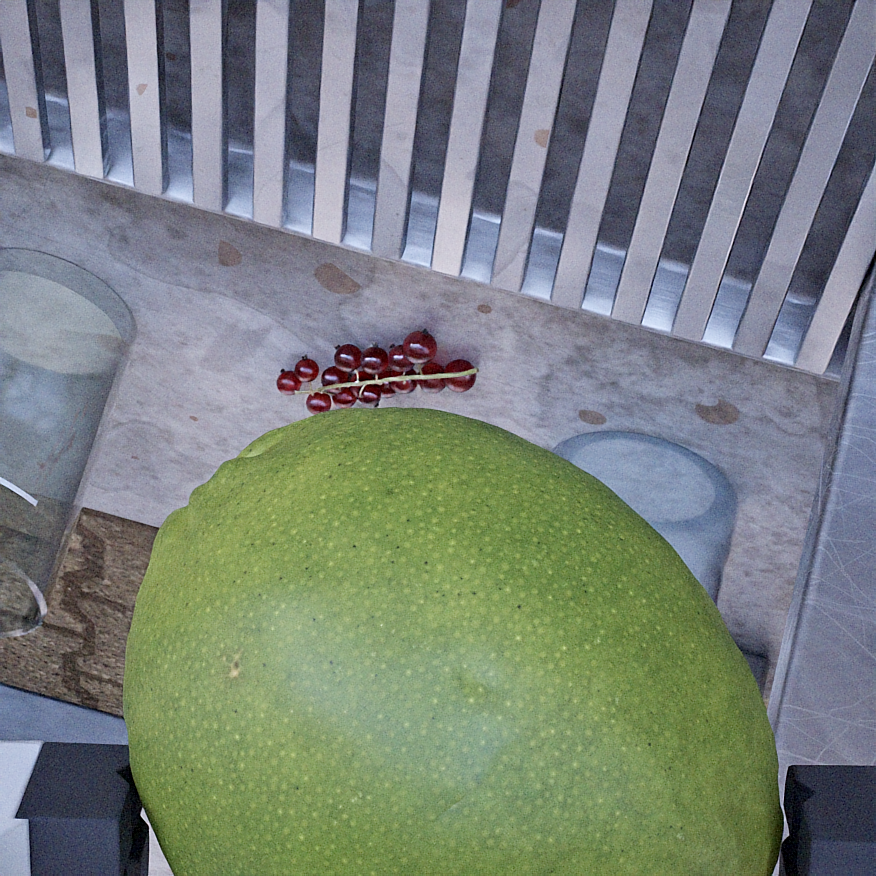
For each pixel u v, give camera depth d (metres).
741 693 0.213
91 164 0.640
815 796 0.219
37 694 0.904
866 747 0.512
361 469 0.209
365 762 0.198
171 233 0.708
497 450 0.214
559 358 0.708
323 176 0.616
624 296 0.625
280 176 0.621
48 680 3.057
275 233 0.693
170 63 0.635
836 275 0.593
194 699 0.207
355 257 0.692
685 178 0.616
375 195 0.652
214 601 0.207
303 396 0.767
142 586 0.222
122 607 2.817
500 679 0.198
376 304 0.710
